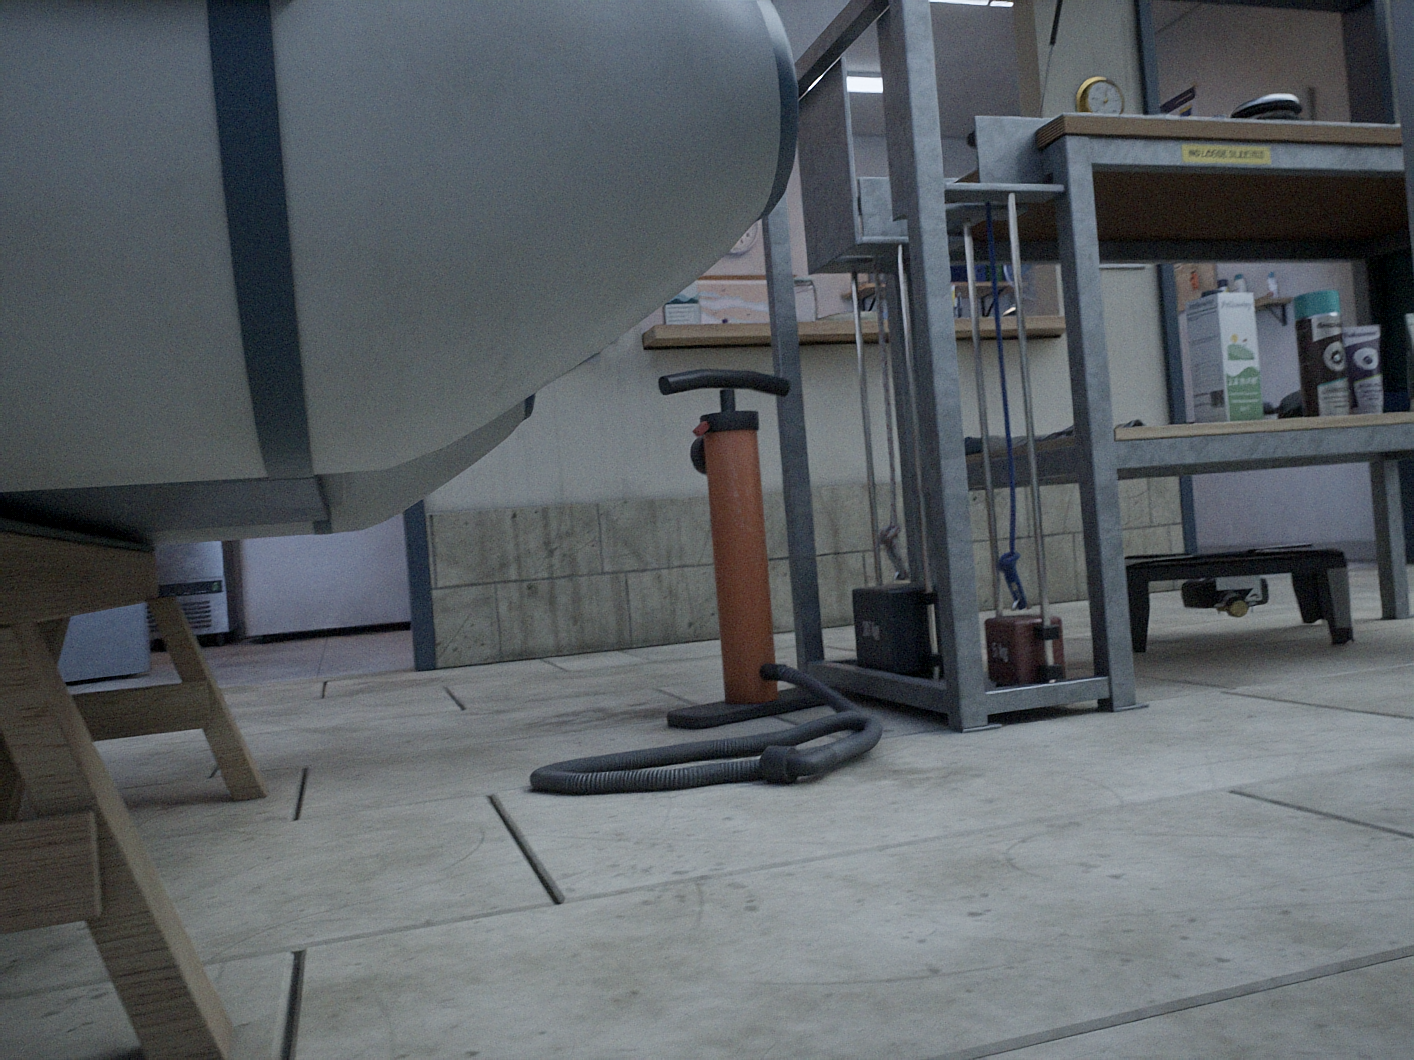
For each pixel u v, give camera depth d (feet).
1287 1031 2.063
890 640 6.255
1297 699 5.393
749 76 2.150
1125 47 12.891
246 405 1.872
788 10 6.775
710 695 7.192
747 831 3.781
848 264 6.631
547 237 1.925
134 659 12.137
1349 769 4.004
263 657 13.743
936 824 3.678
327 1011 2.524
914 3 5.260
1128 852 3.217
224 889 3.588
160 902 2.347
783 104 2.253
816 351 11.675
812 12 6.459
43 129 1.545
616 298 2.156
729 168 2.170
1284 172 5.935
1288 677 6.073
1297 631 8.068
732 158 2.165
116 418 1.830
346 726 7.111
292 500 3.455
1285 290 16.098
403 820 4.359
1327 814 3.456
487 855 3.746
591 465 10.960
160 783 5.601
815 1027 2.243
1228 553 8.456
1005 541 12.151
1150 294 12.875
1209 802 3.681
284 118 1.628
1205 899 2.787
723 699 6.964
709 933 2.830
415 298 1.819
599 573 10.874
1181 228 7.532
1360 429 5.945
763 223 7.077
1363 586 11.362
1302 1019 2.106
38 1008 2.686
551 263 1.964
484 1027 2.370
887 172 21.899
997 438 7.041
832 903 2.983
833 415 11.705
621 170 1.978
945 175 22.260
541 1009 2.440
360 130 1.663
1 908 2.135
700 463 6.379
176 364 1.765
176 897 3.540
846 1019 2.268
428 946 2.900
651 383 11.160
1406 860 2.955
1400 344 8.260
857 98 19.920
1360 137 5.977
